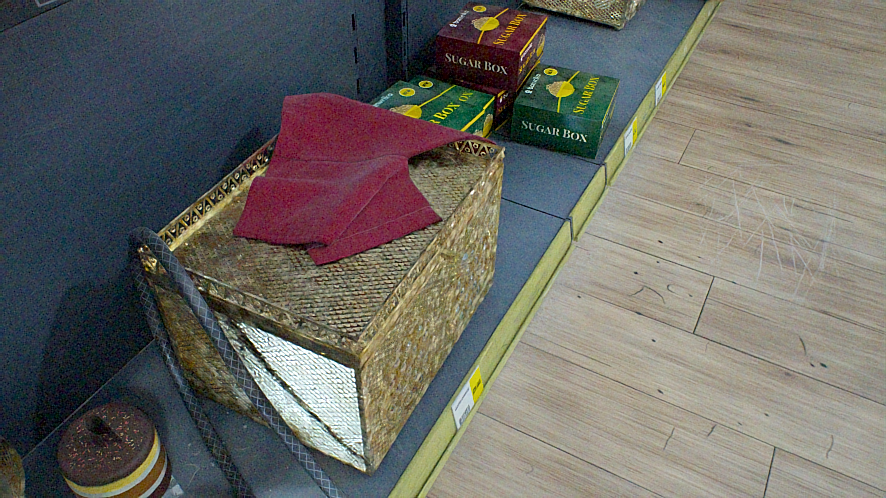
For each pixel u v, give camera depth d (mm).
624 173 1325
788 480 867
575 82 1153
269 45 845
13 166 604
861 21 1814
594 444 901
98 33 634
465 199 692
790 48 1701
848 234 1205
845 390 968
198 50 747
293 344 609
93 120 660
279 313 612
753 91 1550
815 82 1582
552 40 1413
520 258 948
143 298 713
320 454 729
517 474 869
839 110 1497
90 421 641
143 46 682
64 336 716
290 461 723
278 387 677
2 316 644
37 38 585
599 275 1126
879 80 1592
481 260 812
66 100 628
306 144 781
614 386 968
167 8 693
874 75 1609
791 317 1064
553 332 1037
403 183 741
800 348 1020
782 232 1207
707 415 935
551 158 1117
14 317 656
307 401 666
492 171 747
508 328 870
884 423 929
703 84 1570
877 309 1078
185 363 739
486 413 934
